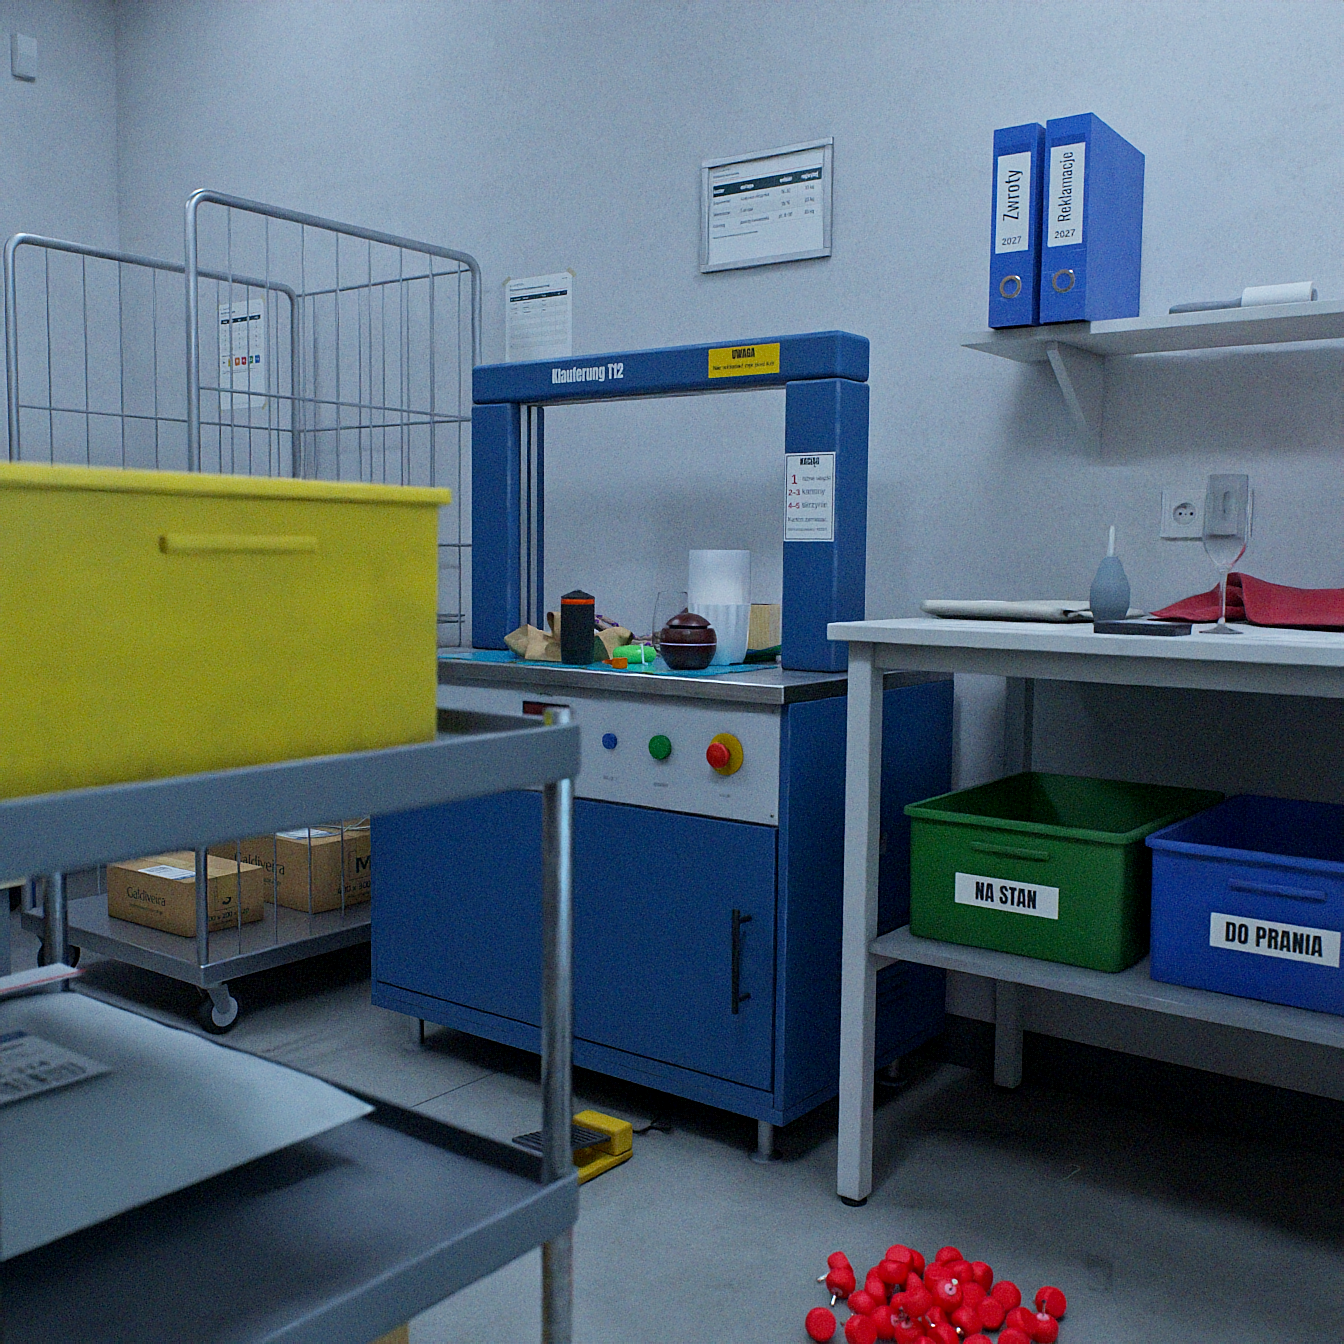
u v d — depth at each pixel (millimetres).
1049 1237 2079
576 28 3201
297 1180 1148
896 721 2475
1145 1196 2215
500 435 2831
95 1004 1375
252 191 3929
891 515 2795
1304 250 2312
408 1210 1098
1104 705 2559
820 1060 2330
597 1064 2474
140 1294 970
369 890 3361
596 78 3175
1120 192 2340
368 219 3653
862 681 2102
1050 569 2605
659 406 3124
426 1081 2663
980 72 2629
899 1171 2296
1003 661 1974
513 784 1032
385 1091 2611
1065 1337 1813
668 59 3053
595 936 2454
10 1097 1109
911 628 2015
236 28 3929
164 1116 1116
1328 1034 1747
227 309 4027
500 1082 2662
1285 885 1835
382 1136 1236
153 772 909
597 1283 1934
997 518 2661
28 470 818
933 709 2589
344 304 3728
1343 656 1674
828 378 2376
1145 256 2467
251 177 3928
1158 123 2440
